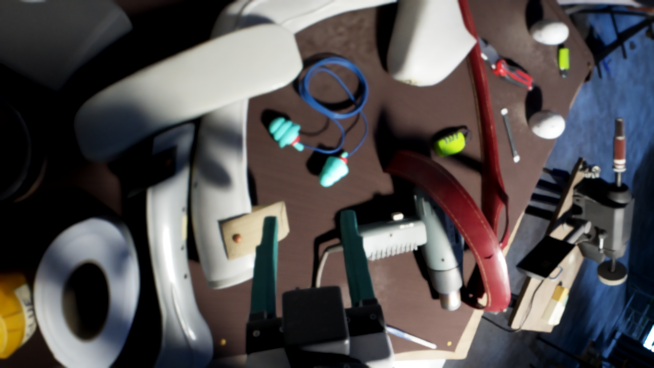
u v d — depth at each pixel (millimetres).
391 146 339
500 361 2794
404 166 335
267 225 169
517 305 1002
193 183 141
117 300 111
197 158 129
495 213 524
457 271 488
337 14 147
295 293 129
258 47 85
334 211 332
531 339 3073
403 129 336
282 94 188
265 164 228
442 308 596
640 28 919
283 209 230
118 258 96
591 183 904
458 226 362
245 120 169
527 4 295
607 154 2450
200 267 222
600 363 3163
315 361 132
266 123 198
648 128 2859
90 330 85
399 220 378
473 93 375
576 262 1179
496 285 449
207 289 241
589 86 1725
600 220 932
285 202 274
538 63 416
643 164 3247
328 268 367
